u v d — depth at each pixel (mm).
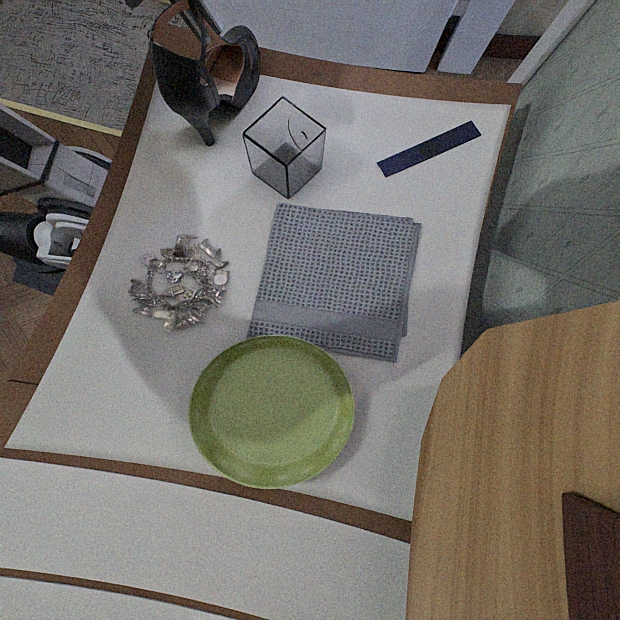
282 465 381
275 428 392
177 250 448
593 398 137
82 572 370
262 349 411
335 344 415
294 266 435
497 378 193
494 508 176
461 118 491
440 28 1306
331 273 433
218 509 379
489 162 476
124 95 1449
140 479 386
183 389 408
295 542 372
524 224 435
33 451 396
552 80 506
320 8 1306
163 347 420
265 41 1450
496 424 185
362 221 449
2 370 1203
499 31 1403
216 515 378
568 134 420
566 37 517
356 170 477
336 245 442
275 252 436
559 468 145
